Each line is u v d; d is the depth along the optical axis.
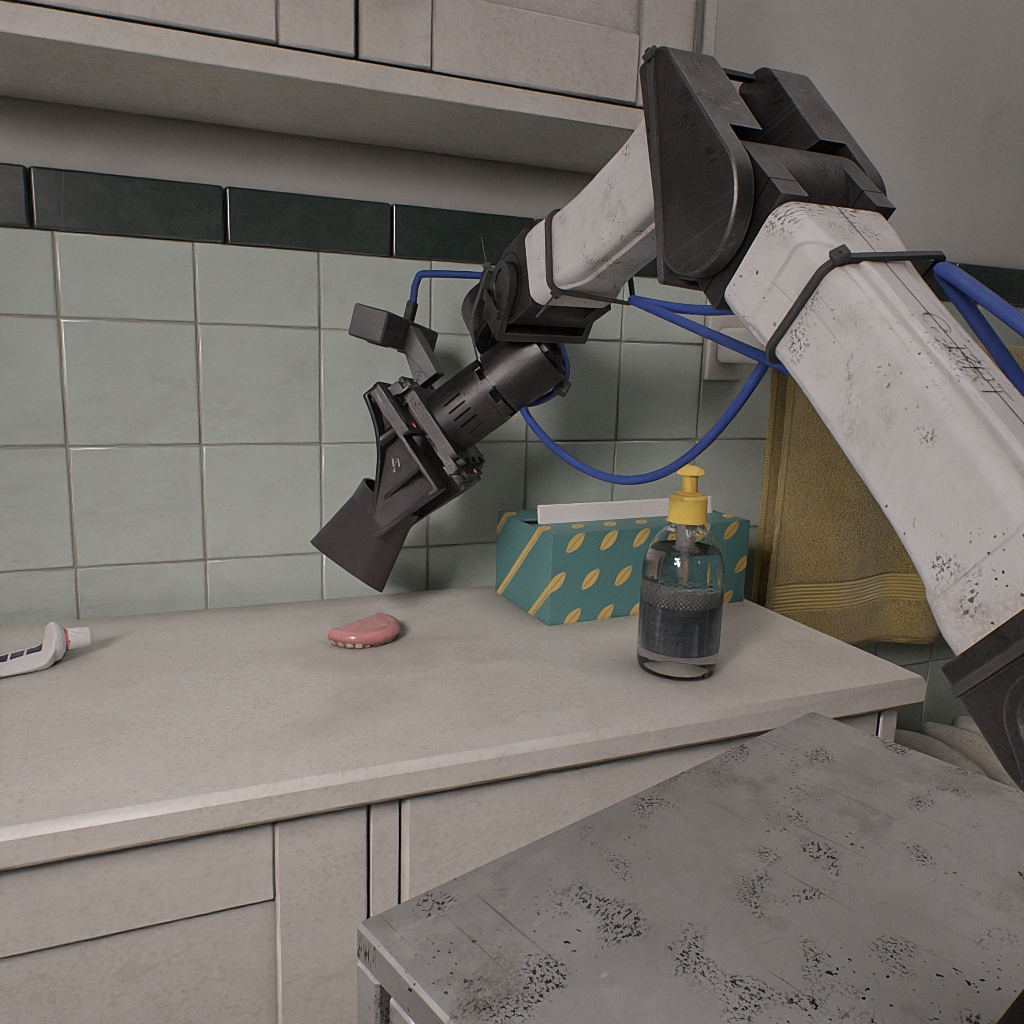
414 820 0.511
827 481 0.946
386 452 0.679
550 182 0.847
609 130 0.691
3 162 0.666
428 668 0.636
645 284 0.905
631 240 0.499
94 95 0.642
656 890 0.340
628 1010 0.277
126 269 0.708
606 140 0.723
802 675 0.648
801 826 0.391
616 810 0.399
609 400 0.915
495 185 0.826
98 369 0.714
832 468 0.945
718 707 0.582
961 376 0.299
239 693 0.579
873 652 1.151
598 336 0.895
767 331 0.369
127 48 0.541
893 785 0.432
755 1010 0.279
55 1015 0.454
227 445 0.769
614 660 0.666
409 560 0.859
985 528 0.274
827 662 0.678
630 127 0.688
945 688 1.224
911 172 1.026
